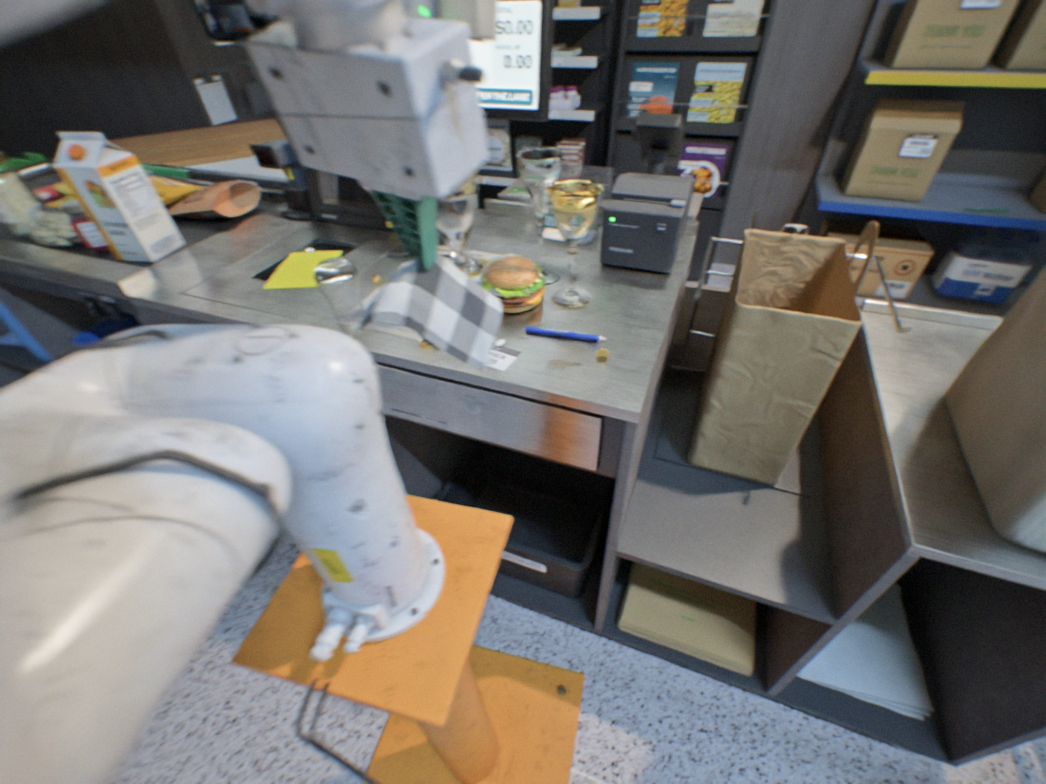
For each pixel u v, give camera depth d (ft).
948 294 7.054
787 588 2.669
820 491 3.152
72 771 0.459
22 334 4.560
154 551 0.578
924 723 3.213
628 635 3.699
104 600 0.518
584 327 2.592
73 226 3.402
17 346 5.017
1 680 0.182
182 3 10.318
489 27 1.001
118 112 12.213
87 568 0.525
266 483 0.722
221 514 0.667
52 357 4.223
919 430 2.477
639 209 2.826
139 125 12.238
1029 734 2.553
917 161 6.202
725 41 6.580
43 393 0.811
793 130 7.354
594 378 2.264
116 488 0.604
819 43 6.618
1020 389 1.942
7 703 0.186
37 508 0.578
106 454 0.645
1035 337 1.862
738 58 6.751
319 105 0.947
